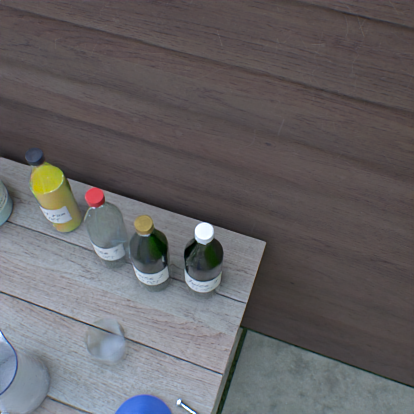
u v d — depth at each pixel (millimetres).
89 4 683
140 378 921
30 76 892
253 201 986
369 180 804
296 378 1686
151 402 879
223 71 708
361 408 1639
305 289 1279
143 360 937
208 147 880
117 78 799
